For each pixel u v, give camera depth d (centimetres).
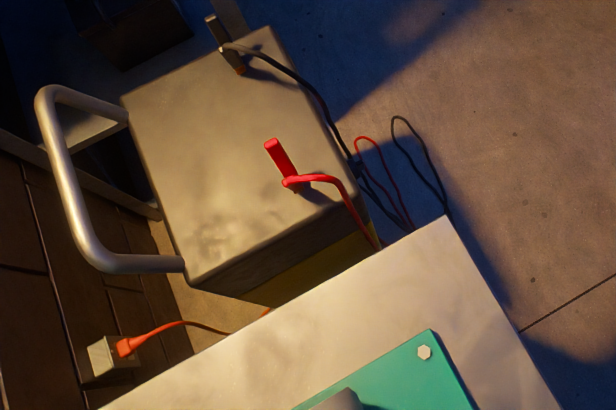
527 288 155.8
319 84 184.9
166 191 86.6
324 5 196.8
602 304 152.9
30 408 83.4
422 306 71.9
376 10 194.5
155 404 69.7
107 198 142.4
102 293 121.5
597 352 148.4
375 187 170.0
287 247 88.4
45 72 124.4
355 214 87.2
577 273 156.4
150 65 123.2
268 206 84.5
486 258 159.7
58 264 110.3
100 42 111.7
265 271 94.4
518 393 67.3
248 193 85.5
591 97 176.4
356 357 70.1
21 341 88.8
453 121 176.5
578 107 175.4
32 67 125.2
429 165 171.5
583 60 181.6
